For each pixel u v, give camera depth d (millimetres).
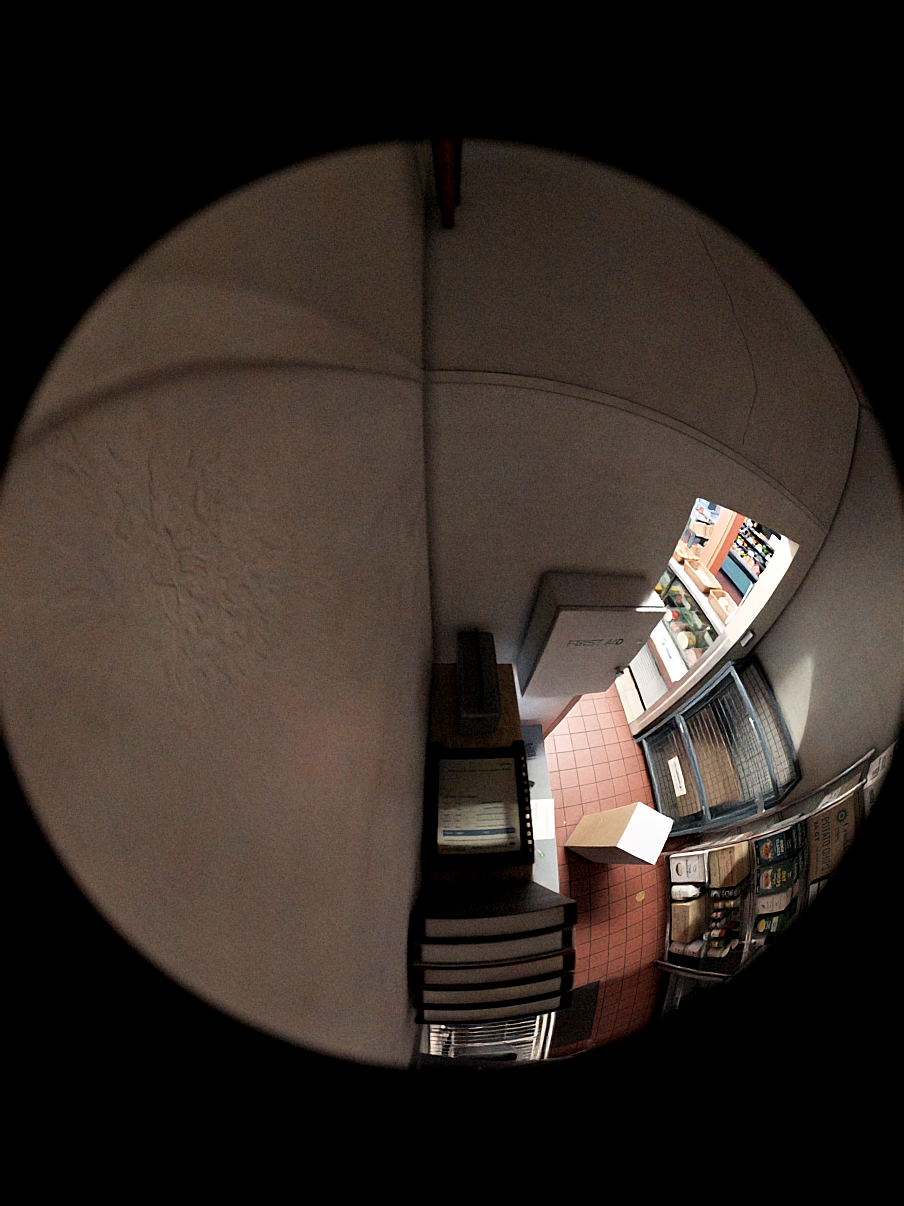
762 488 432
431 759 643
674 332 240
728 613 1357
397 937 152
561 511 600
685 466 468
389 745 245
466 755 701
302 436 83
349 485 140
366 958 71
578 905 968
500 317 309
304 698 97
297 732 88
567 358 355
